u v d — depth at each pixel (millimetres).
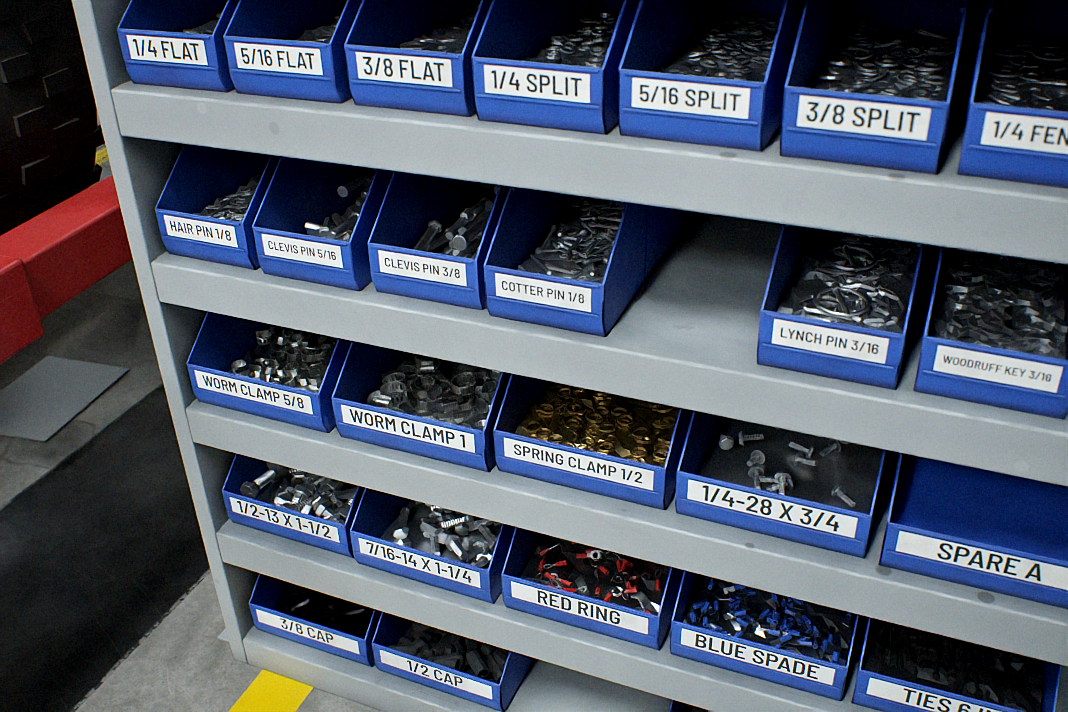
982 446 750
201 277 986
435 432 977
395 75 812
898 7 901
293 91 861
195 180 1032
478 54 779
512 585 1040
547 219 971
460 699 1184
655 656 1007
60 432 1748
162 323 1041
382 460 1010
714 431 1014
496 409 971
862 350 762
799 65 719
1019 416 740
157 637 1338
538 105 770
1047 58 796
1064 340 787
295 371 1097
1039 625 805
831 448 981
